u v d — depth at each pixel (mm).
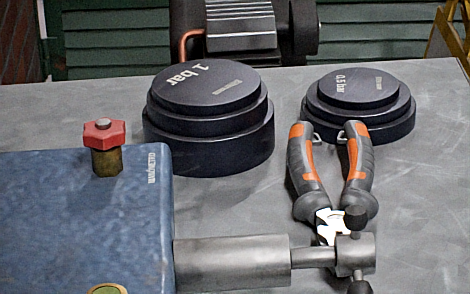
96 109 1112
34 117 1102
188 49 1872
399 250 888
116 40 2825
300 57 1895
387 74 1072
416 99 1105
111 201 843
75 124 1087
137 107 1112
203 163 986
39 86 1161
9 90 1155
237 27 1743
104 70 2868
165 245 793
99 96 1136
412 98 1070
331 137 1033
